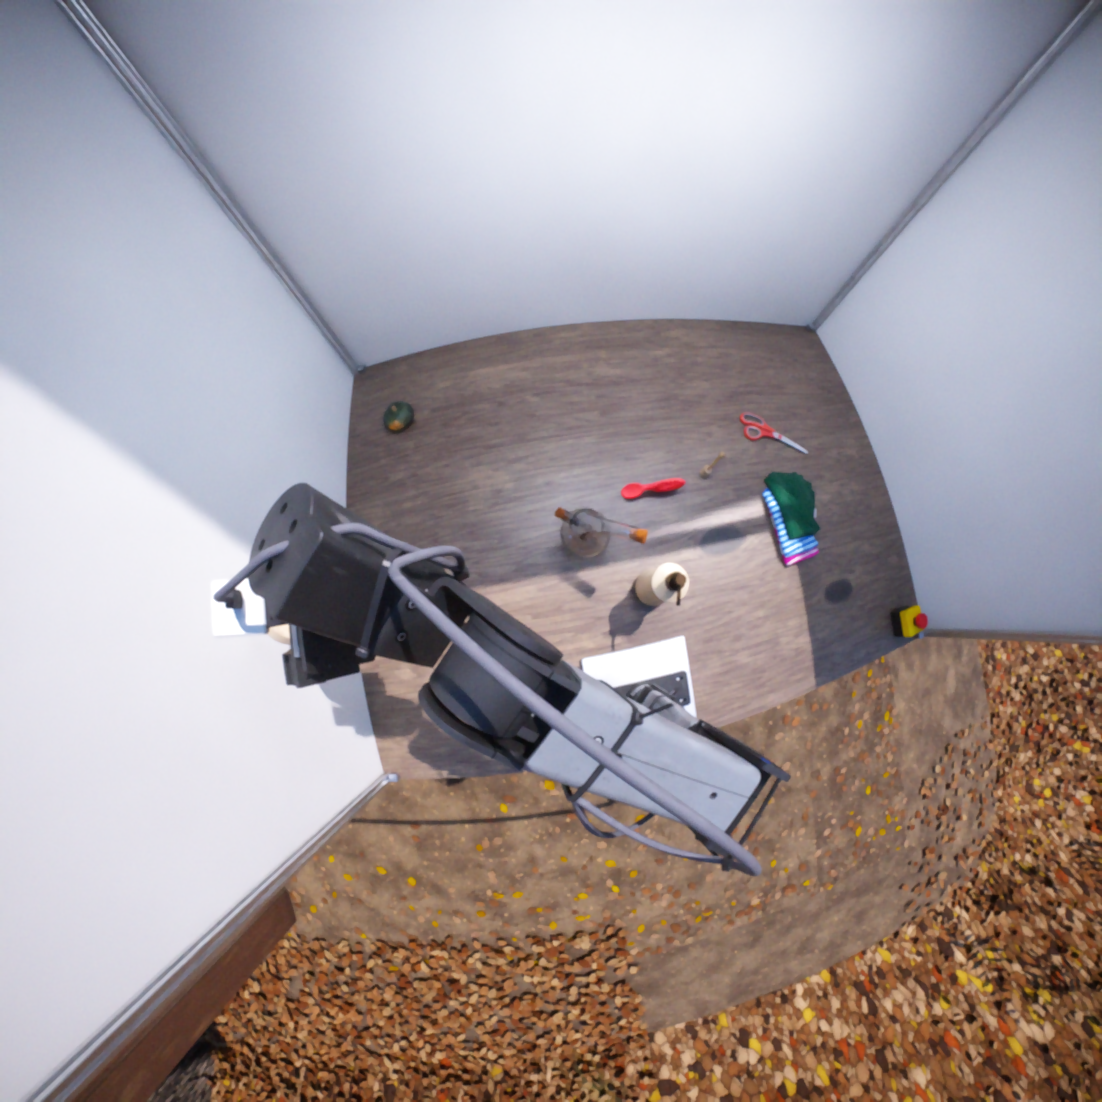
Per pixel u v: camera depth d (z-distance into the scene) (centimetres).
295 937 110.4
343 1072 98.7
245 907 20.9
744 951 118.0
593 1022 111.8
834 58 24.3
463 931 119.1
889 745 137.9
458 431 76.4
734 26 22.6
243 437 40.3
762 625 67.8
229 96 21.2
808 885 121.8
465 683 15.3
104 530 19.6
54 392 15.6
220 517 35.0
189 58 17.0
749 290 72.9
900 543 71.7
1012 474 41.5
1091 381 27.4
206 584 31.3
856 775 135.4
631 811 136.4
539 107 31.6
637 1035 114.2
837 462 76.2
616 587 69.6
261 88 21.7
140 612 22.1
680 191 46.6
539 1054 105.4
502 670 10.5
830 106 29.9
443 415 77.3
